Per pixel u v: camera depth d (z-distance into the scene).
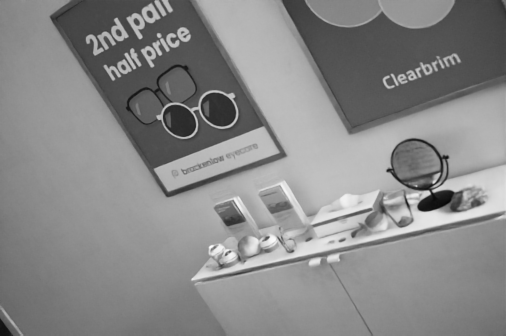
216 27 2.238
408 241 1.937
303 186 2.404
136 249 3.000
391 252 1.984
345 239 2.089
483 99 1.951
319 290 2.191
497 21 1.817
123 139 2.694
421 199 2.080
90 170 2.876
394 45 1.981
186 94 2.423
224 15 2.201
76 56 2.566
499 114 1.952
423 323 2.063
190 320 3.079
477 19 1.838
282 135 2.335
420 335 2.092
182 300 3.033
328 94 2.156
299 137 2.307
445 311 2.002
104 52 2.499
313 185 2.382
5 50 2.746
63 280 3.381
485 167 2.053
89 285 3.301
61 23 2.524
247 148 2.420
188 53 2.330
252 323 2.420
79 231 3.122
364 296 2.116
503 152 2.004
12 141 3.016
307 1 2.036
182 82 2.404
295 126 2.292
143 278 3.081
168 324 3.169
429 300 2.009
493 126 1.978
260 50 2.206
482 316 1.951
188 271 2.916
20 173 3.106
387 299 2.080
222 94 2.351
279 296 2.289
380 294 2.083
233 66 2.267
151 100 2.512
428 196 2.059
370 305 2.124
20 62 2.741
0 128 3.009
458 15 1.856
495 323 1.942
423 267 1.959
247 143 2.409
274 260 2.227
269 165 2.426
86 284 3.308
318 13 2.039
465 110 1.992
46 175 3.027
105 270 3.181
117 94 2.575
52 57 2.646
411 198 2.078
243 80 2.280
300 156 2.345
